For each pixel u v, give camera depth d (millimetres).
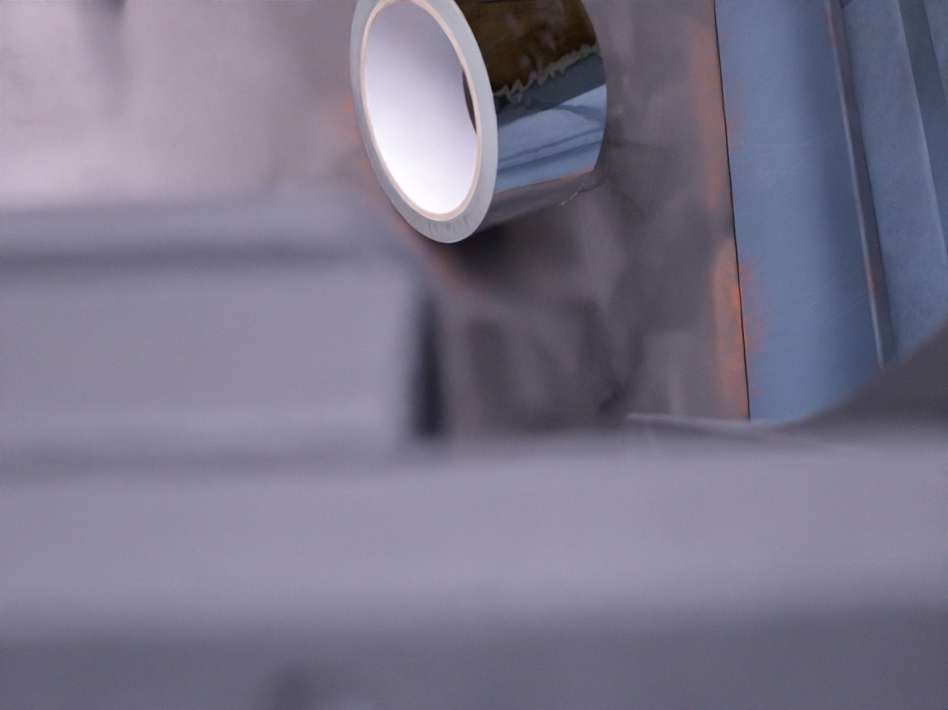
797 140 396
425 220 317
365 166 339
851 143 363
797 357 373
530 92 252
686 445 102
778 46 422
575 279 375
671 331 394
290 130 327
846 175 361
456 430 323
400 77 325
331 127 336
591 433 354
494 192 266
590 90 269
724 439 88
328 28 350
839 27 387
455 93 347
